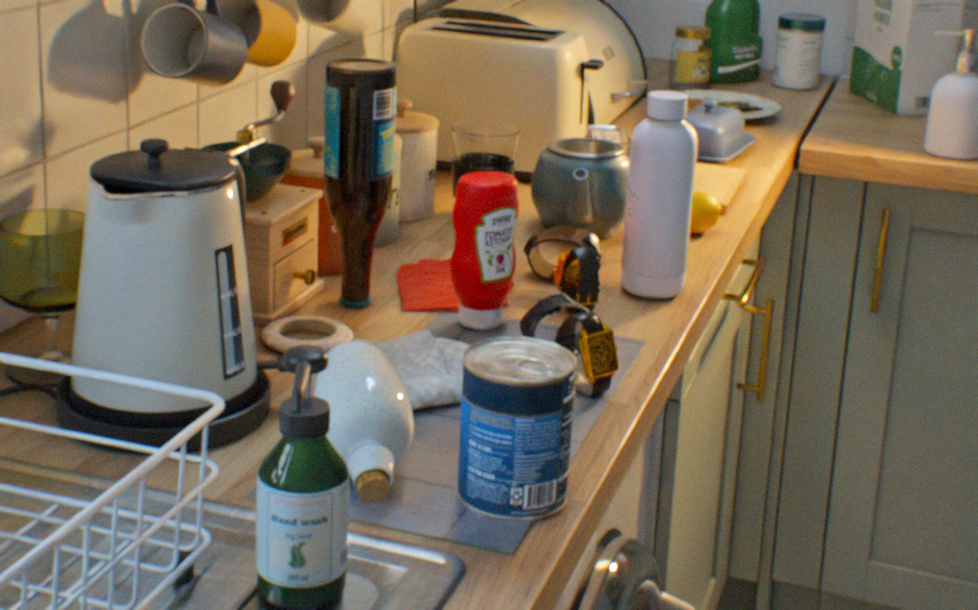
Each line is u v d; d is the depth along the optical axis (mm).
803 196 2369
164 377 1209
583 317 1349
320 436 989
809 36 2704
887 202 2327
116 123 1589
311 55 2039
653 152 1567
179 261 1196
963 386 2368
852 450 2446
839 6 2845
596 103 2309
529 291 1626
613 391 1371
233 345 1239
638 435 1333
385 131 1492
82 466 1190
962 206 2292
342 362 1191
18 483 1155
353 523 1118
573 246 1786
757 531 2519
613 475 1244
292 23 1731
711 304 1672
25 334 1450
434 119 1864
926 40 2532
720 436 2302
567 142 1849
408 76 2073
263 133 1929
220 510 1123
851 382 2418
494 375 1113
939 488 2422
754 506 2510
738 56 2758
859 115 2549
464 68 2037
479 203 1458
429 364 1379
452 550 1086
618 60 2476
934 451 2409
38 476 1167
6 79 1399
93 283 1213
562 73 2012
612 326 1534
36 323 1478
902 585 2475
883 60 2602
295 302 1536
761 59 2919
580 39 2078
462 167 1840
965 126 2261
